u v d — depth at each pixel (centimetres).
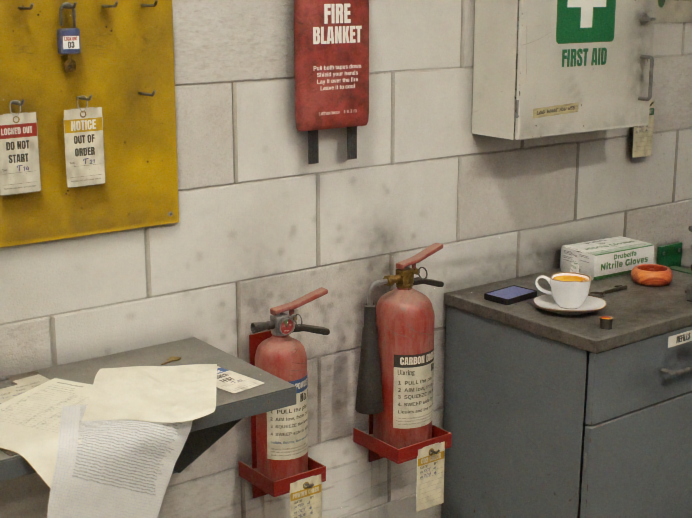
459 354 272.7
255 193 235.5
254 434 246.4
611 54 270.9
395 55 250.8
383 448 255.1
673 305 262.5
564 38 260.1
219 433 217.4
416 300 250.3
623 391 247.3
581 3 261.3
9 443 177.8
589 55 266.3
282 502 255.5
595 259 282.6
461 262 274.9
